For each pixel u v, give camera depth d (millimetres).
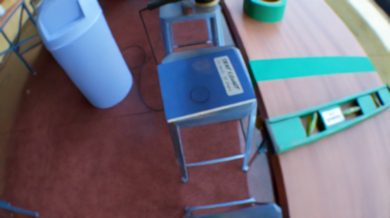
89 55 1145
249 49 360
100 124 1546
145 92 1659
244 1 400
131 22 2206
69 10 913
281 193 246
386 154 224
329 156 247
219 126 1454
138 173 1327
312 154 253
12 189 1249
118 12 2386
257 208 492
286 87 312
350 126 261
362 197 202
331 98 294
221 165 1312
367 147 240
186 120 650
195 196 1224
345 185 219
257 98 331
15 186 1269
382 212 174
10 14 969
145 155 1390
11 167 1376
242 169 1228
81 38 1020
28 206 1175
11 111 1761
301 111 268
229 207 1166
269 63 340
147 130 1486
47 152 1449
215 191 1229
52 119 1622
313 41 365
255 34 381
